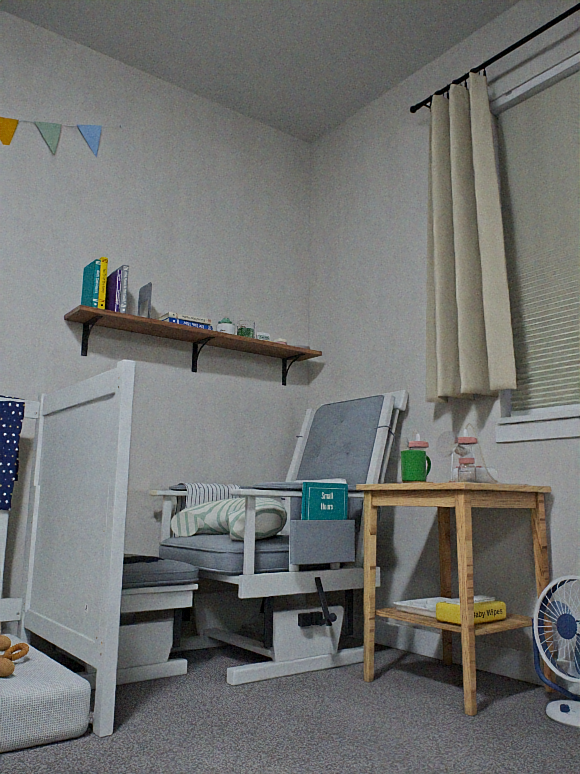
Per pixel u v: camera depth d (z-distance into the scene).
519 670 2.114
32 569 2.151
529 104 2.427
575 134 2.267
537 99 2.398
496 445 2.304
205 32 2.654
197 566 2.183
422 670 2.213
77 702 1.528
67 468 2.001
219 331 2.792
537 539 2.055
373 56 2.781
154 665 2.054
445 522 2.356
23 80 2.563
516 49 2.450
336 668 2.222
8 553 2.288
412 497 2.014
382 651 2.489
